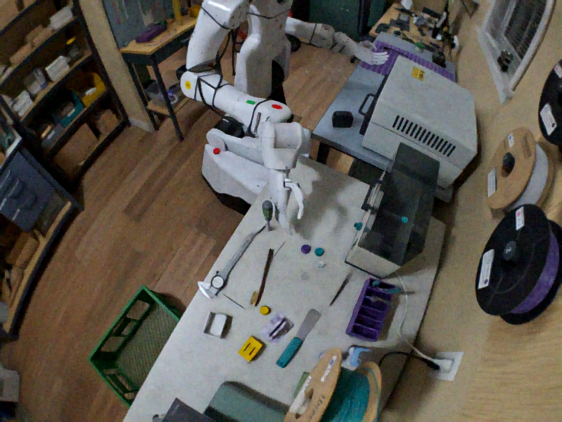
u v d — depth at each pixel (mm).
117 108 1946
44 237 1370
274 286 725
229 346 644
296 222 815
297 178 888
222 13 511
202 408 554
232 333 661
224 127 1389
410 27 1720
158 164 1845
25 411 765
